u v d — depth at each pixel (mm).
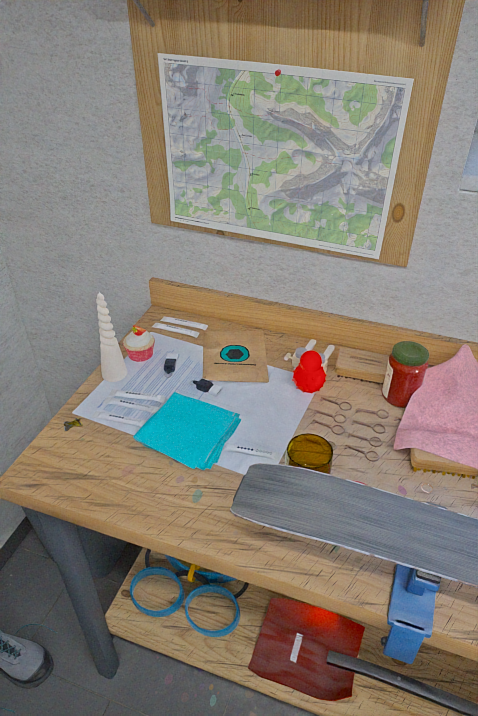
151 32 1013
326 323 1256
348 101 967
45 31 1096
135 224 1301
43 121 1219
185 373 1201
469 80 905
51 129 1225
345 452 1033
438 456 978
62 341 1646
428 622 779
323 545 884
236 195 1150
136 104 1123
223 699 1531
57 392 1809
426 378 1121
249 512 777
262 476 826
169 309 1389
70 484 973
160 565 1623
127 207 1280
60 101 1176
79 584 1235
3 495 982
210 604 1534
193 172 1151
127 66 1082
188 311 1374
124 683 1560
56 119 1205
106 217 1318
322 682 1375
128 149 1190
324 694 1336
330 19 905
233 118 1055
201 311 1360
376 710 1338
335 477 814
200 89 1040
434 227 1067
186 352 1257
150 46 1029
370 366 1174
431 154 980
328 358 1244
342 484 804
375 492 793
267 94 1008
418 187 1017
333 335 1269
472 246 1065
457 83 913
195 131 1095
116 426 1080
